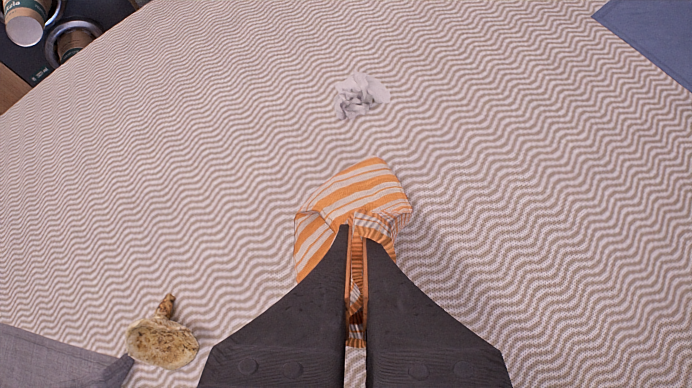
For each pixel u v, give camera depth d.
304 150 0.362
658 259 0.262
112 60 0.485
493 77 0.358
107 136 0.424
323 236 0.317
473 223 0.307
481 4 0.400
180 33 0.473
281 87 0.398
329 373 0.079
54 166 0.427
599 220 0.286
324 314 0.097
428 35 0.393
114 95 0.451
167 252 0.347
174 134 0.401
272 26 0.441
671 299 0.247
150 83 0.444
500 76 0.357
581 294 0.267
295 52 0.415
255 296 0.316
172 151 0.393
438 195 0.322
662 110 0.311
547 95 0.340
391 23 0.409
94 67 0.489
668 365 0.229
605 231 0.281
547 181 0.308
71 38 0.628
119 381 0.291
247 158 0.371
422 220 0.316
